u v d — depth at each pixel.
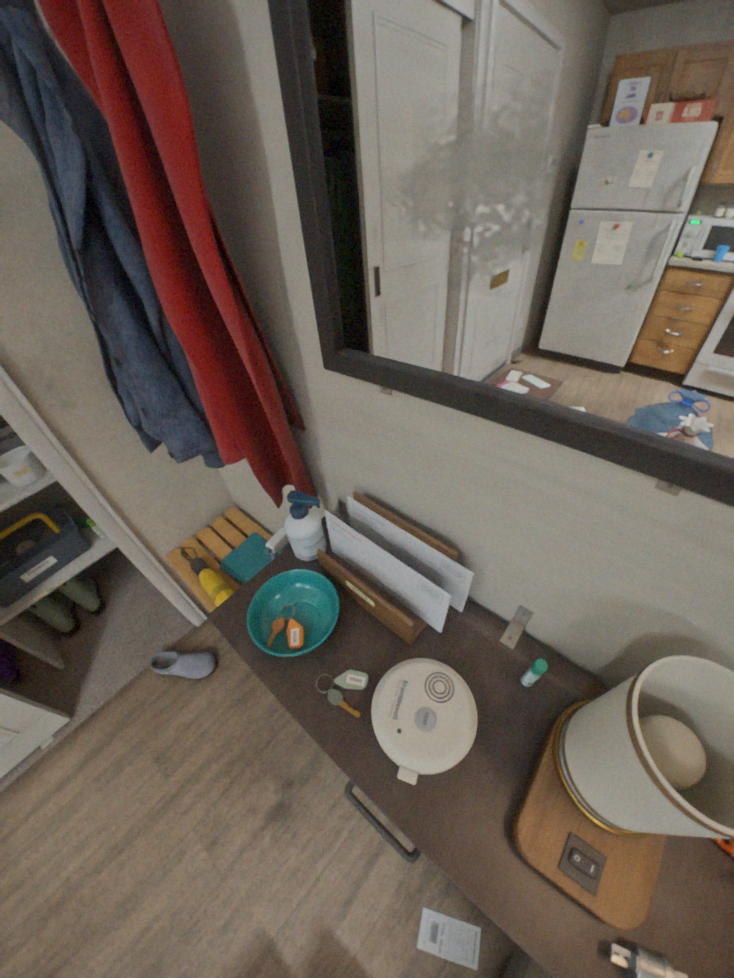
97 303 0.498
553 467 0.314
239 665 1.239
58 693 1.177
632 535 0.296
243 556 1.039
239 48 0.263
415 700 0.392
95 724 1.094
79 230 0.427
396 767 0.374
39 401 0.694
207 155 0.367
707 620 0.286
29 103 0.357
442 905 0.731
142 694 1.171
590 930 0.256
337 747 0.394
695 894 0.261
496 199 0.210
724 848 0.277
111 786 0.955
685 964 0.228
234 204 0.387
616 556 0.319
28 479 0.969
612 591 0.346
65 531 1.227
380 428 0.454
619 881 0.264
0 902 0.729
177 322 0.403
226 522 1.171
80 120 0.390
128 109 0.264
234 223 0.407
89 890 0.765
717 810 0.231
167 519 1.081
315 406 0.529
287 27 0.212
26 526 1.200
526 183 0.194
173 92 0.242
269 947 0.689
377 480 0.531
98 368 0.762
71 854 0.823
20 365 0.642
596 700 0.315
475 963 0.646
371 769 0.375
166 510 1.065
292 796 0.930
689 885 0.266
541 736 0.382
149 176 0.302
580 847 0.285
